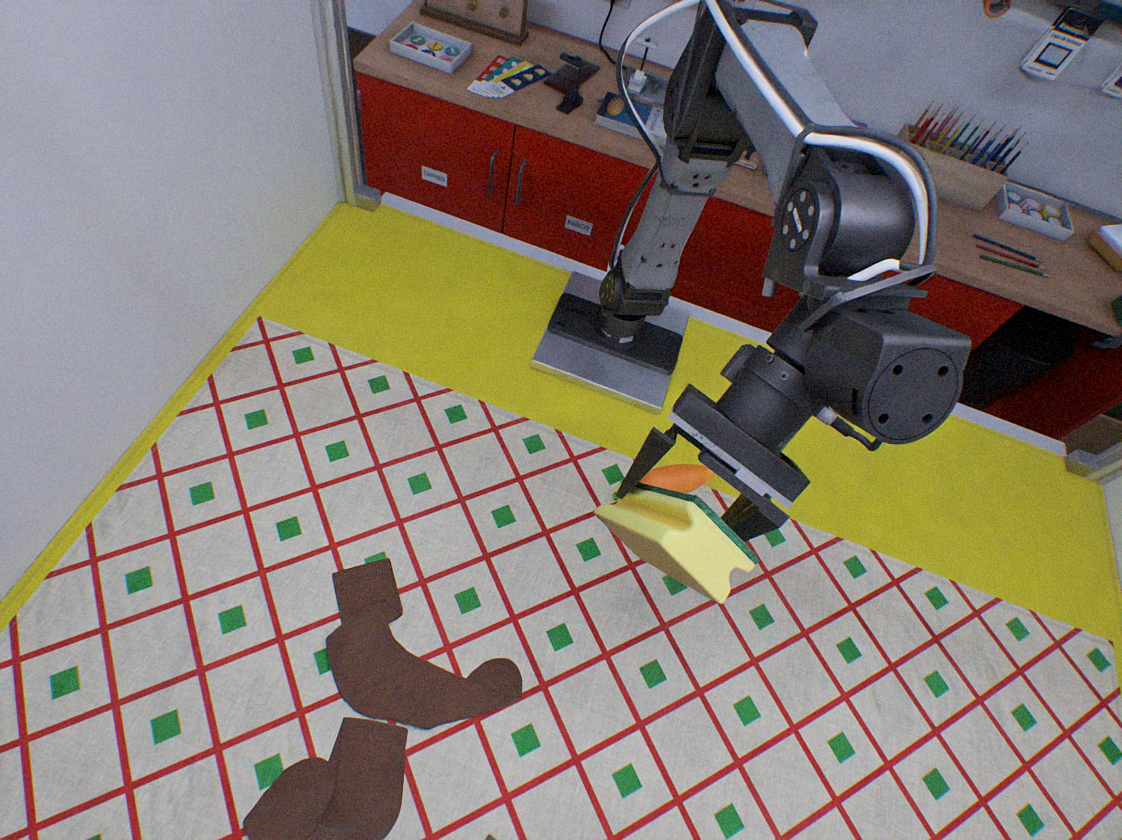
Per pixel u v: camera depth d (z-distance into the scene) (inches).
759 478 16.61
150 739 23.04
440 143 61.74
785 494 16.50
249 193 30.45
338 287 35.58
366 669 25.33
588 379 34.05
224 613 25.71
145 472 28.25
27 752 22.21
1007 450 37.03
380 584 27.23
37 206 20.18
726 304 65.99
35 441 23.52
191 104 24.84
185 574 26.26
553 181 61.32
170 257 26.89
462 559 28.47
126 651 24.42
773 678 27.82
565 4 63.62
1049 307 54.66
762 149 17.81
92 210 22.25
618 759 25.17
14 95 18.17
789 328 16.53
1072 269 57.55
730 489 32.64
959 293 56.67
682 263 63.52
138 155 23.30
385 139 63.31
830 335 14.64
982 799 26.46
